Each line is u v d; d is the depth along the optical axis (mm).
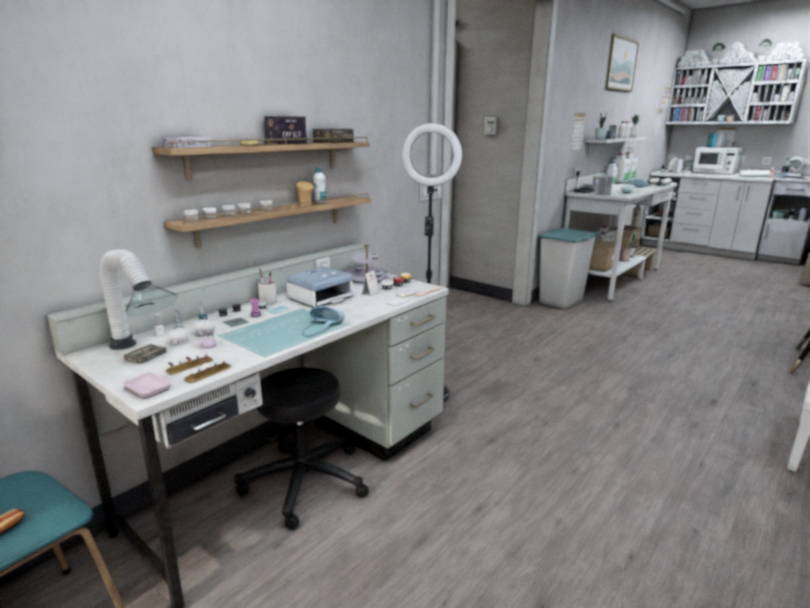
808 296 4686
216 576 1793
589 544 1933
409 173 2589
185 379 1519
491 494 2185
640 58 5203
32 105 1549
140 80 1755
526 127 4016
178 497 2165
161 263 1941
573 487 2230
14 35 1486
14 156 1543
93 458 1835
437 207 3173
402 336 2187
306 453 2196
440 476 2293
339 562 1848
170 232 1941
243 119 2068
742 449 2501
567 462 2392
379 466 2357
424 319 2284
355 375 2338
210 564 1841
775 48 5711
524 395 2973
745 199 5701
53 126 1599
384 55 2570
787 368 3322
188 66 1864
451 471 2326
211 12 1886
